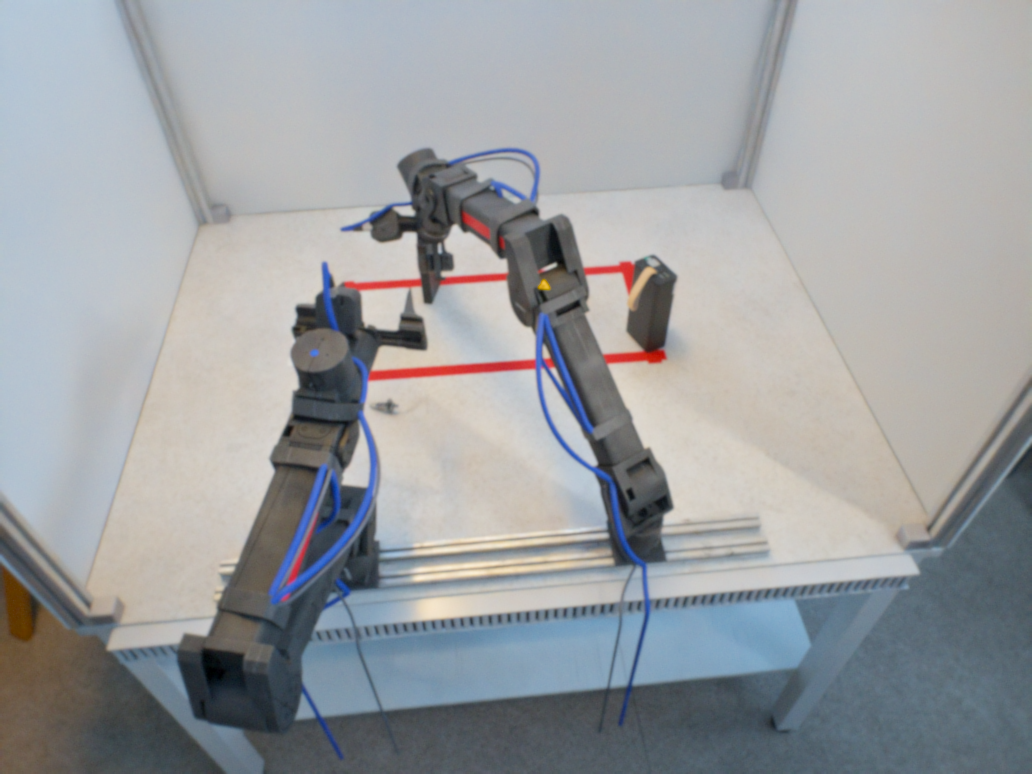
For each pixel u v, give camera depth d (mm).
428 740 1610
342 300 853
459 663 1484
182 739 1619
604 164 1606
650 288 1225
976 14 909
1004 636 1746
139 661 1006
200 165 1522
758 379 1271
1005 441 875
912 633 1754
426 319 1382
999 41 875
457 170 1081
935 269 1027
